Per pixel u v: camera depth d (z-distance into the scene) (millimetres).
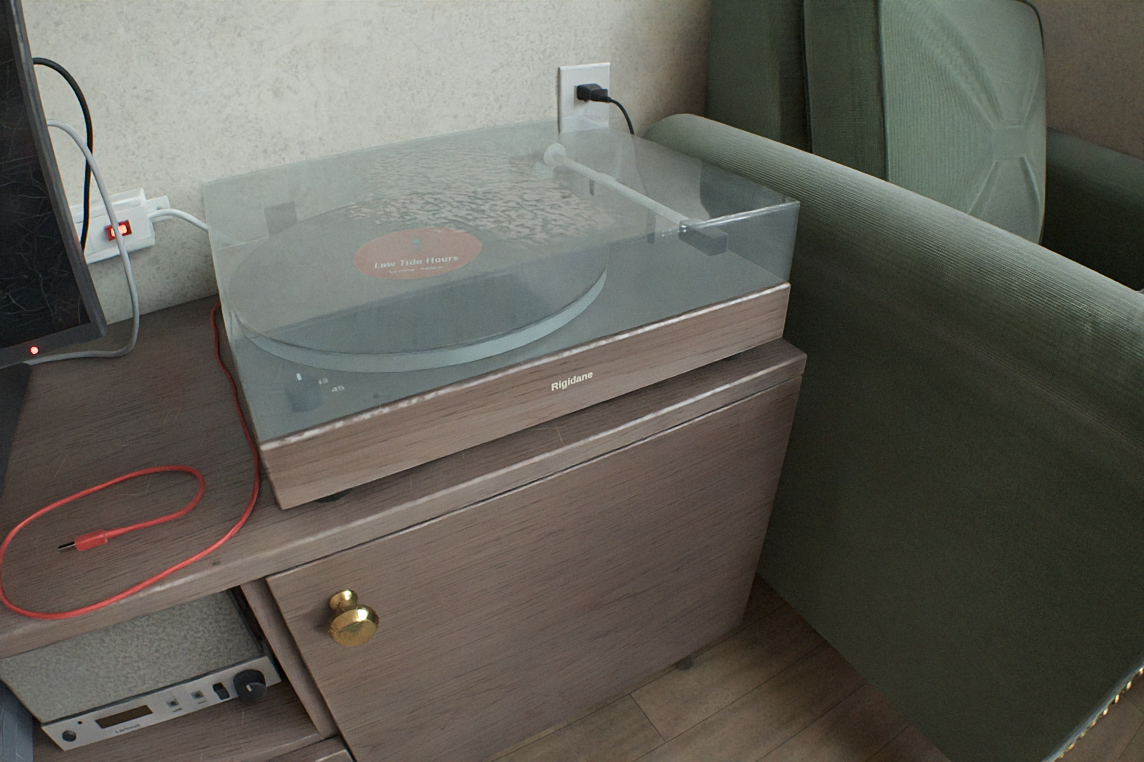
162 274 654
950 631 579
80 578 351
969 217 515
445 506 433
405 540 429
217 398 514
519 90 763
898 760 701
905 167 666
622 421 486
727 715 780
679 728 768
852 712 767
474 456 456
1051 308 418
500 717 597
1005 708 529
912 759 699
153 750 479
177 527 393
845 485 672
